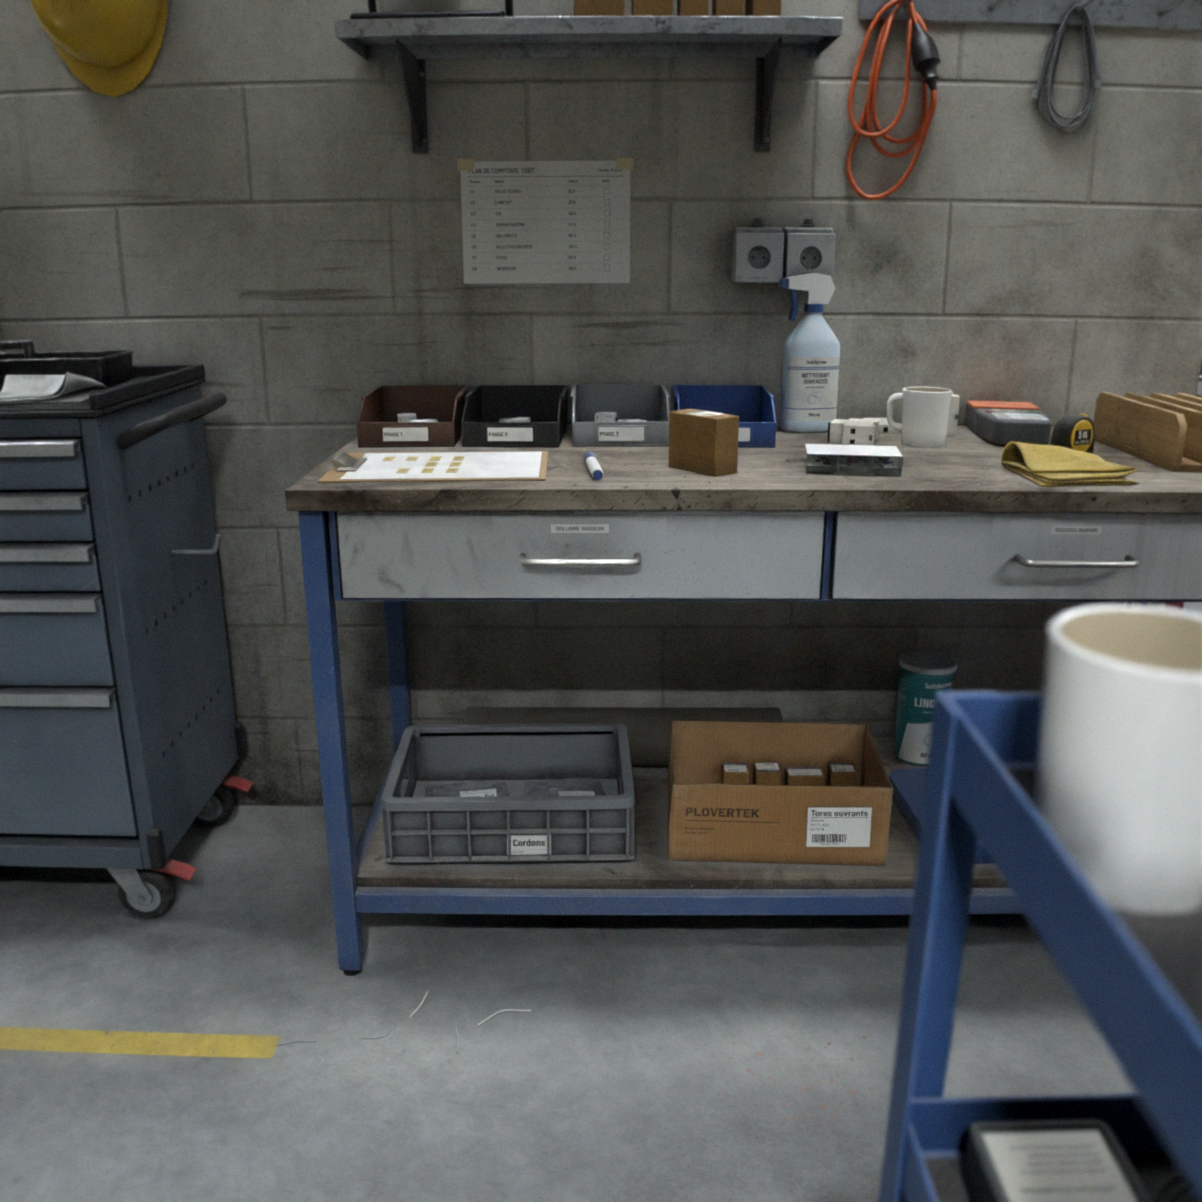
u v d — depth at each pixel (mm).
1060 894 368
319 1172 1381
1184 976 356
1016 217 1949
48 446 1594
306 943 1857
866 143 1916
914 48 1816
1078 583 1558
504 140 1922
